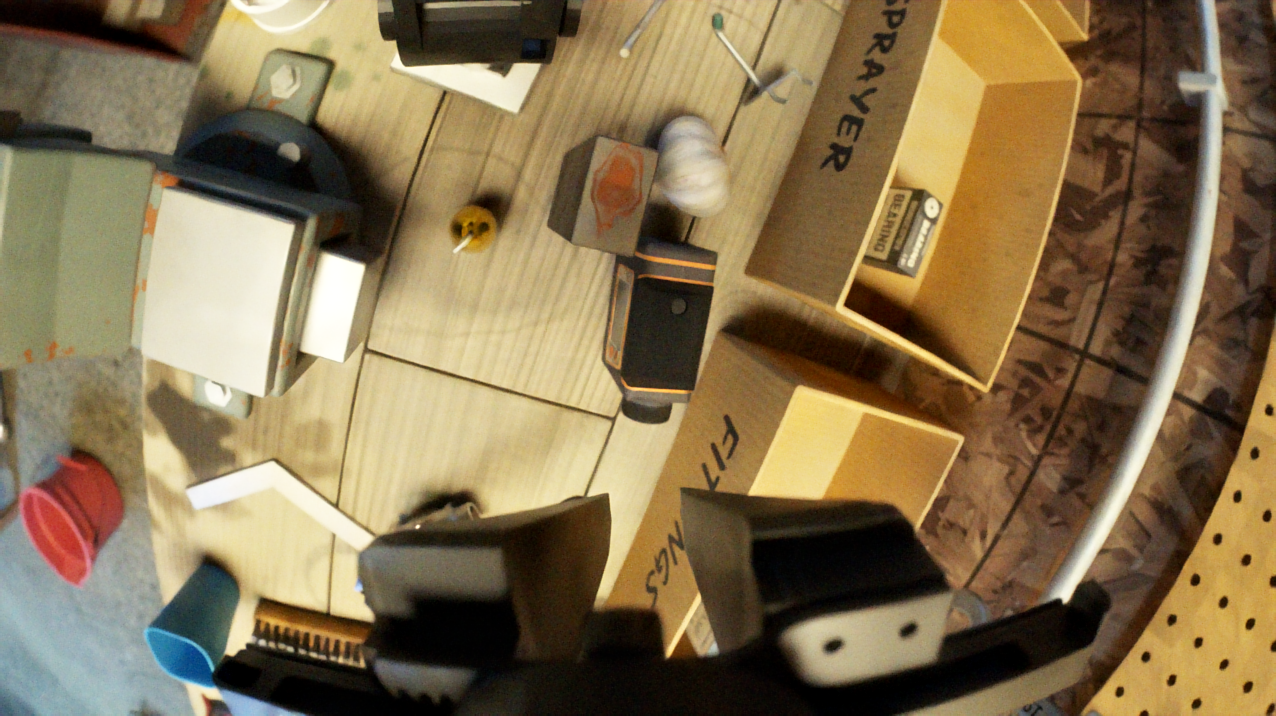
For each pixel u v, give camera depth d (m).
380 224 0.298
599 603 0.439
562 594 0.104
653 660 0.053
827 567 0.072
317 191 0.255
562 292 0.342
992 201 0.343
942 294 0.380
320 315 0.219
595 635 0.056
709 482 0.333
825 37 0.322
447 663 0.068
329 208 0.210
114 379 0.884
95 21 0.543
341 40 0.250
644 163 0.216
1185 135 0.186
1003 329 0.316
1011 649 0.066
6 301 0.100
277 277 0.180
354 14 0.246
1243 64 0.116
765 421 0.294
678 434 0.395
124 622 1.072
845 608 0.063
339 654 0.365
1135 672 0.153
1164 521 0.184
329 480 0.343
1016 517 0.295
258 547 0.344
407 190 0.300
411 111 0.280
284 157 0.225
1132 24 0.214
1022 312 0.331
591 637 0.057
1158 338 0.214
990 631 0.071
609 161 0.212
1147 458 0.208
